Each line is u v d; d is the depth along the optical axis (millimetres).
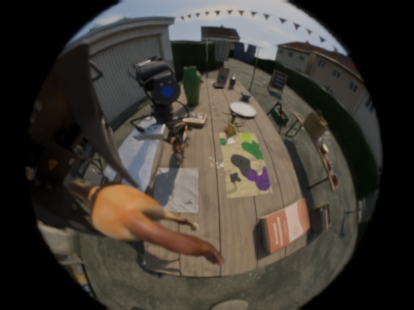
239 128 560
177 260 238
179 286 469
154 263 219
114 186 58
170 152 479
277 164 434
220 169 430
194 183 400
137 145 583
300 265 376
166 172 424
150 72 164
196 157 463
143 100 2379
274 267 515
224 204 355
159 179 408
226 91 846
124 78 1565
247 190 378
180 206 352
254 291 341
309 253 436
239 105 688
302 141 1498
